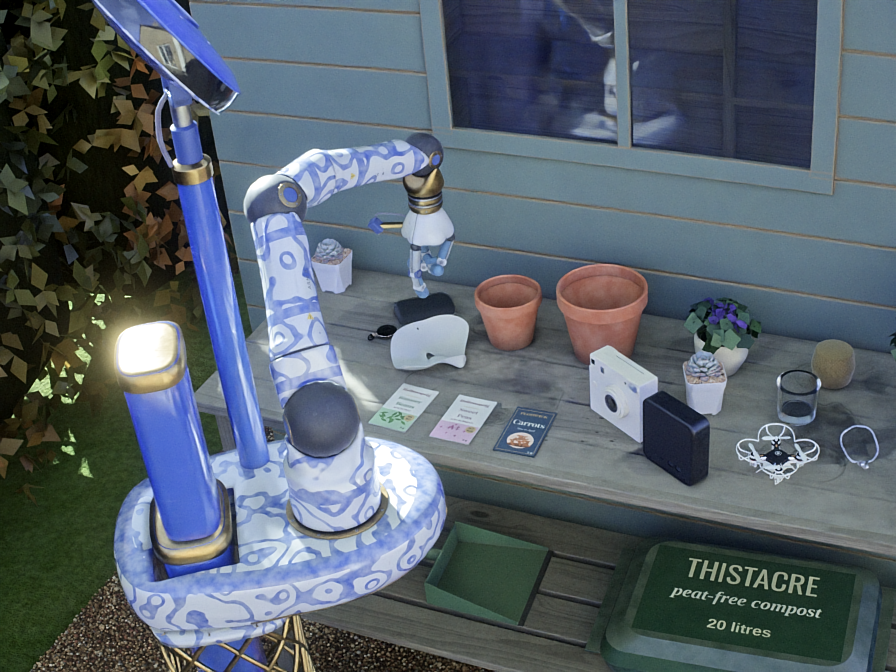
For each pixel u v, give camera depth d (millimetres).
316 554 1930
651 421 2093
